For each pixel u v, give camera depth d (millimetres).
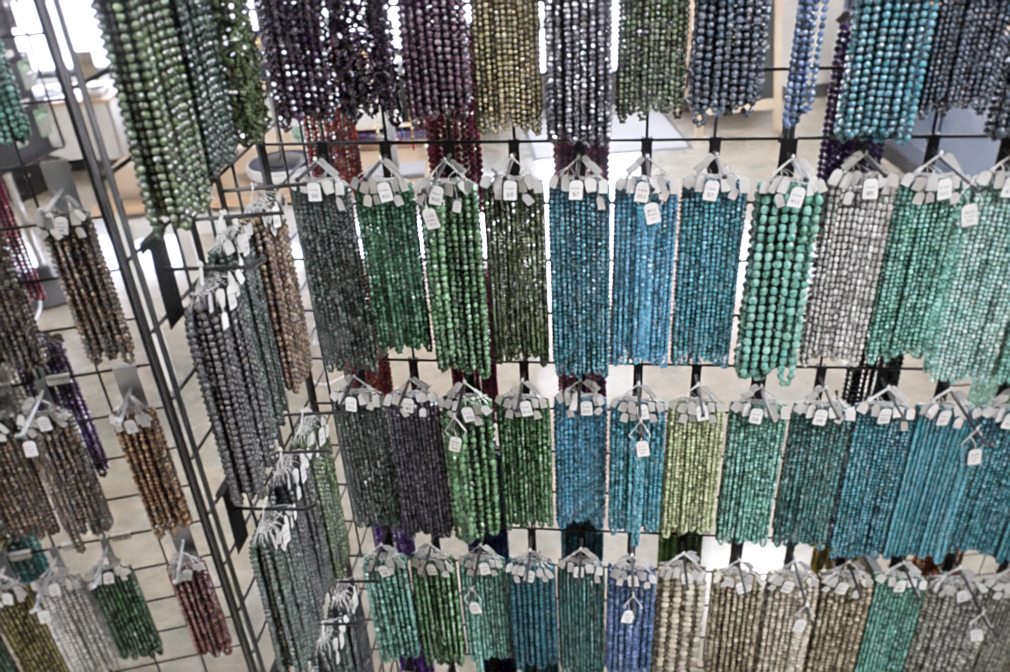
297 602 1019
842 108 876
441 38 880
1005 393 1042
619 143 5313
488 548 1272
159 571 2417
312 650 1076
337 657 1165
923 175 907
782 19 5199
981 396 1806
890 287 975
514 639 1350
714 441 1111
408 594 1314
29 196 5011
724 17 843
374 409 1149
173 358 3395
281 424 983
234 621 1474
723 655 1312
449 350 985
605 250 988
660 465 1138
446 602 1318
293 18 871
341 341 1087
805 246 949
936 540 1167
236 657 2153
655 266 991
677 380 3101
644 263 904
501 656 1447
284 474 1005
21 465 1198
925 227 931
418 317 1066
